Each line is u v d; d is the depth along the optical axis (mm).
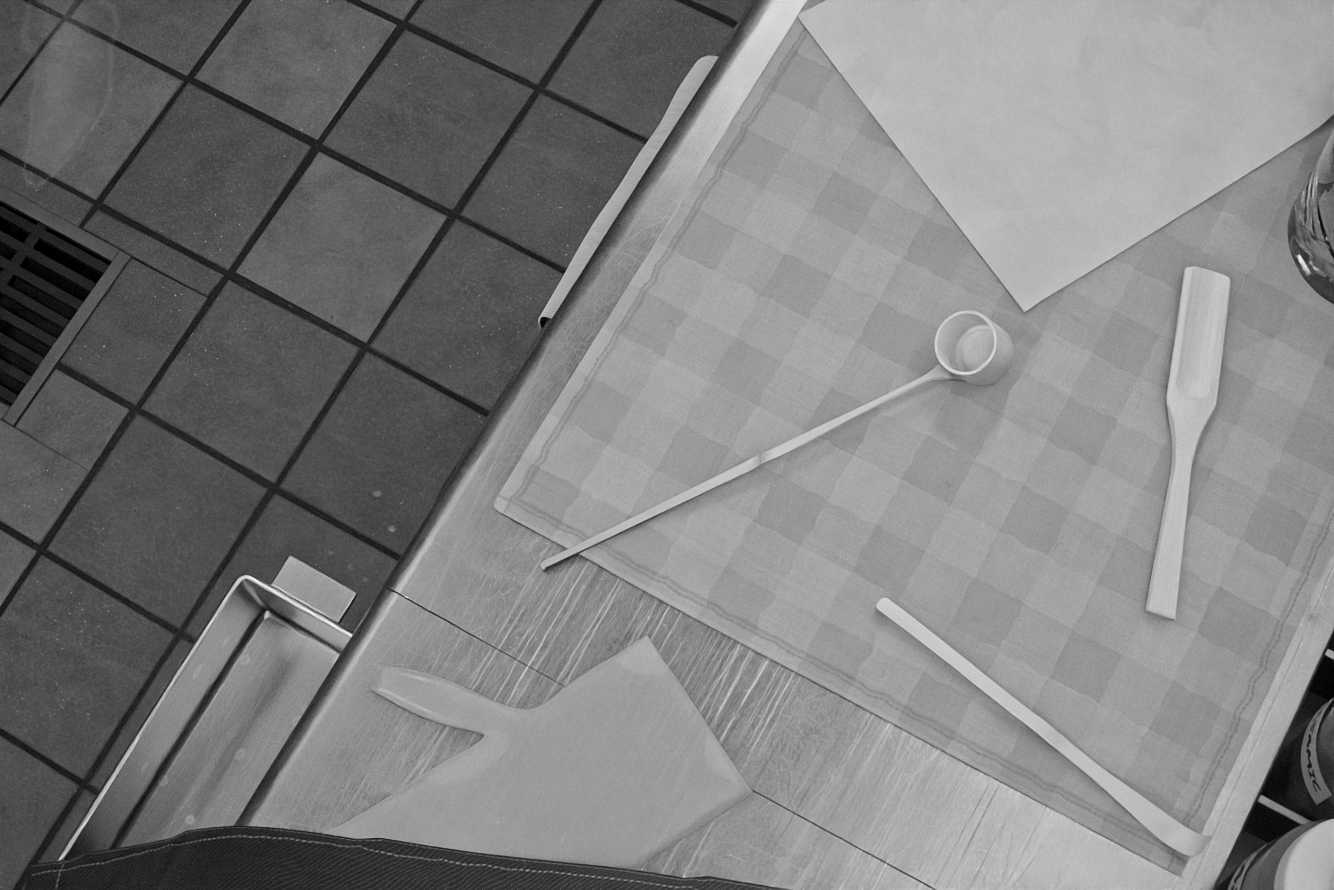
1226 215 997
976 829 894
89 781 1755
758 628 927
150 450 1861
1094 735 907
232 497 1844
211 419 1871
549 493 950
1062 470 951
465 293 1911
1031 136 1012
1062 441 956
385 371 1885
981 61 1027
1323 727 883
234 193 1952
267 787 906
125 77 1999
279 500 1843
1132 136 1011
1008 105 1018
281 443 1861
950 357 960
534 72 1994
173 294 1916
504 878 880
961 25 1035
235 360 1891
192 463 1856
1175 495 940
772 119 1018
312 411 1872
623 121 1973
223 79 1998
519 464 956
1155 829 889
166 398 1879
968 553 938
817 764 905
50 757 1761
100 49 2012
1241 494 945
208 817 1010
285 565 996
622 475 953
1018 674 917
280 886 877
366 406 1873
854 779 903
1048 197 1000
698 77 1099
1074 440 956
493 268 1920
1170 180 1002
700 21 2012
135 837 1007
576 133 1969
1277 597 928
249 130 1976
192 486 1848
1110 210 997
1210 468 950
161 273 1925
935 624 926
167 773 1018
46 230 1946
